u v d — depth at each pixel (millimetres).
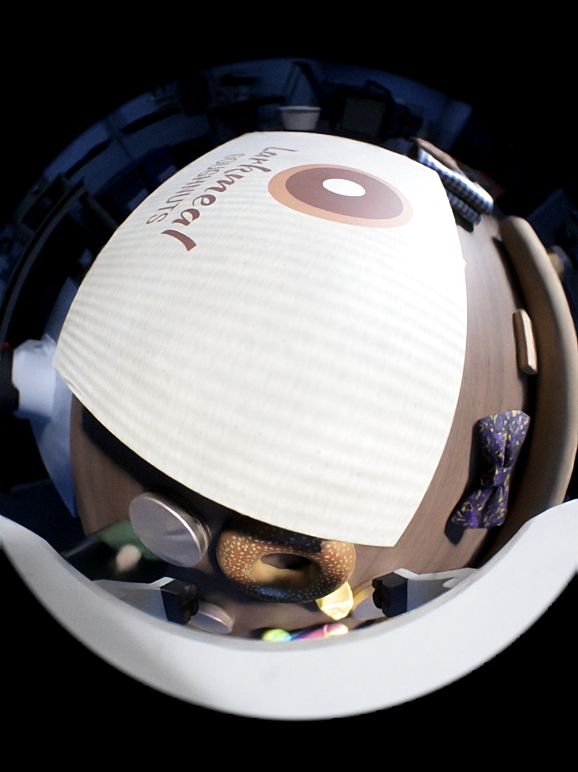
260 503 57
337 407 59
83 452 123
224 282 62
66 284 179
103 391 59
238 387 59
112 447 124
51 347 158
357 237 64
